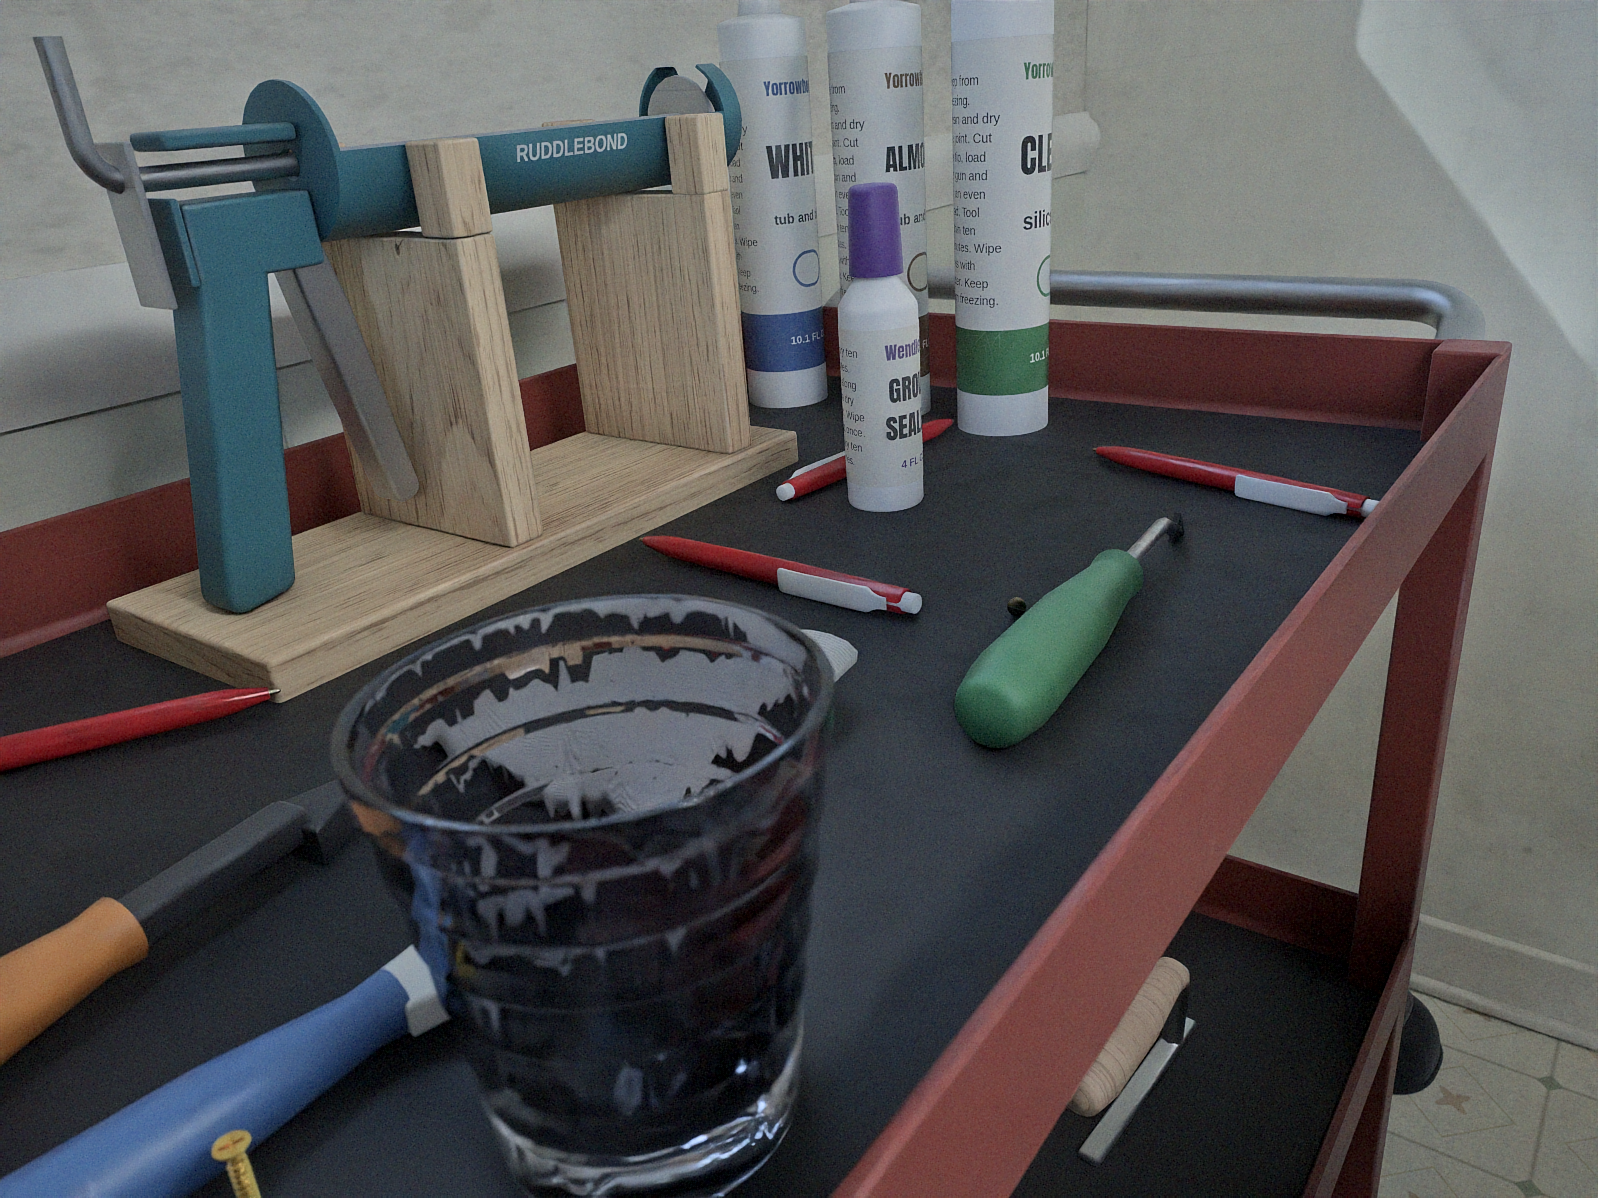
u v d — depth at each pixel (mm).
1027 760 345
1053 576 466
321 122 418
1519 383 1142
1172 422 646
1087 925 222
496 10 672
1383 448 581
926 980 265
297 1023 243
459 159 435
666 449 607
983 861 303
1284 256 1221
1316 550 472
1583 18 1022
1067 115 1243
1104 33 1246
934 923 282
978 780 337
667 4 774
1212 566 464
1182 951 750
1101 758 343
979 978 264
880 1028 252
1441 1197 1155
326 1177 228
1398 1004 687
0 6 487
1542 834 1279
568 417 682
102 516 489
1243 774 299
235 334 420
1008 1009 197
